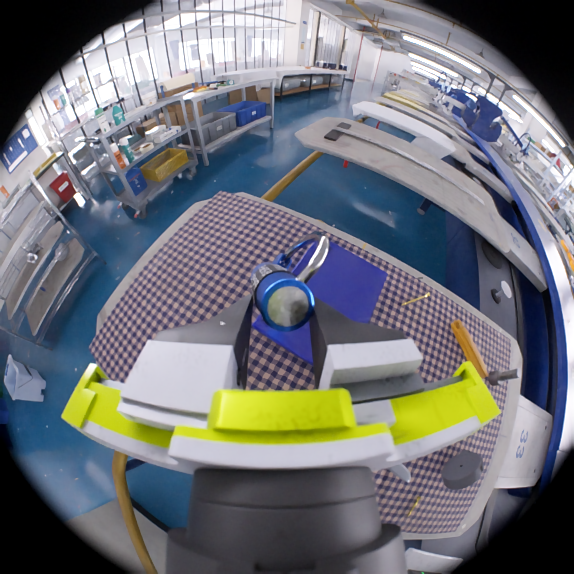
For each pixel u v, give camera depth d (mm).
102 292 1187
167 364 63
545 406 253
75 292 1165
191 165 1641
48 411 695
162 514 590
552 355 345
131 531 194
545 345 362
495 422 211
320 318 98
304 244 143
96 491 532
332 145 545
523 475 141
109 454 709
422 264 1438
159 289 299
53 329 998
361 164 514
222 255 332
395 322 295
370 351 72
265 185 1730
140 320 274
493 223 471
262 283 115
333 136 566
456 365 265
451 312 308
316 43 3766
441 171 573
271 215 377
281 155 2015
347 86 5821
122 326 266
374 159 527
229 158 1965
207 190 1685
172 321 278
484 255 506
